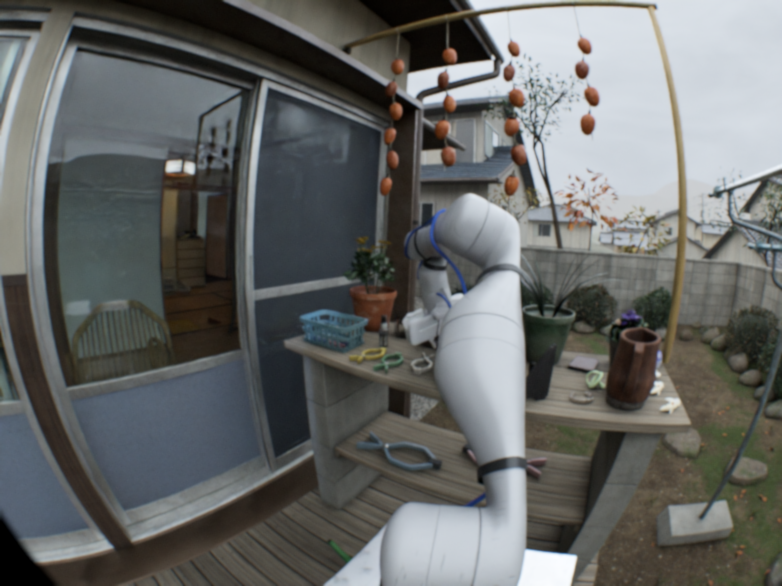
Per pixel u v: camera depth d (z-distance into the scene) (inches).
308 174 54.87
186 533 24.70
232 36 34.37
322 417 39.46
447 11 61.47
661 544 28.95
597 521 21.98
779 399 55.89
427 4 59.08
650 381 22.17
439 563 5.34
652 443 20.45
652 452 20.31
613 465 22.17
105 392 24.37
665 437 65.76
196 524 27.57
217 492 36.88
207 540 25.29
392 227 74.04
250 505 36.51
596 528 21.88
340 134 61.29
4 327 11.05
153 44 26.14
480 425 9.37
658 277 190.40
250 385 46.62
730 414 64.41
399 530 6.31
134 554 14.63
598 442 34.48
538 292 37.21
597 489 24.31
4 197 10.82
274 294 49.65
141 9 21.07
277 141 47.96
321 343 39.69
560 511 26.02
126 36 22.07
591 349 153.61
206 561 21.09
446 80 45.26
